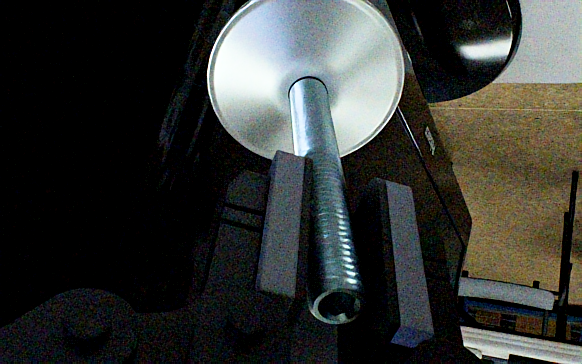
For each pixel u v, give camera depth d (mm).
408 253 101
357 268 98
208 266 97
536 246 3416
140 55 410
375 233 107
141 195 186
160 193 183
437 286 103
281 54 152
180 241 180
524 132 2080
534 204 2755
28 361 67
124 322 74
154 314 82
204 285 93
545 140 2104
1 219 321
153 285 175
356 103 161
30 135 333
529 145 2170
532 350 1574
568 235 2297
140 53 409
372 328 94
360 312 96
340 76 154
